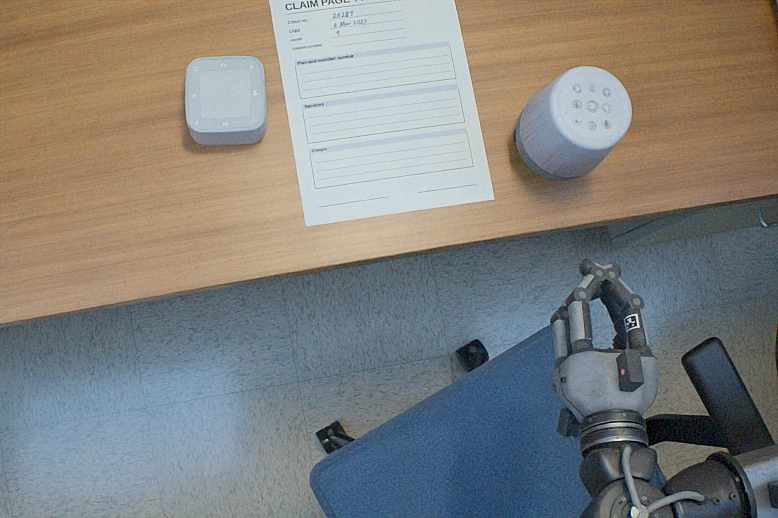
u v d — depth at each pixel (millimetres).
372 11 952
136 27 949
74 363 1659
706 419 1085
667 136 946
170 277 929
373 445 1202
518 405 1199
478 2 955
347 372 1663
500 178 940
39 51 946
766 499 657
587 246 1686
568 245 1685
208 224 933
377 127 942
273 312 1670
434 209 937
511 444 1198
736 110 950
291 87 945
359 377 1662
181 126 941
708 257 1687
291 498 1644
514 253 1683
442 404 1208
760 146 947
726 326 1677
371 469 1192
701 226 1431
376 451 1198
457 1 955
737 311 1679
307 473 1648
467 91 946
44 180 935
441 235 935
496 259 1682
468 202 937
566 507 1183
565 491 1185
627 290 762
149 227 933
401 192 937
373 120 943
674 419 1175
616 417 699
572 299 753
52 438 1648
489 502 1188
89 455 1647
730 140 947
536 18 955
